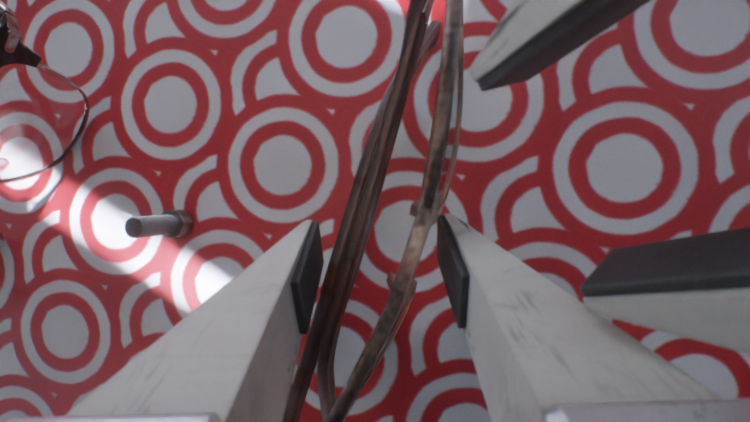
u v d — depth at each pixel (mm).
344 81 137
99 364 154
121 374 54
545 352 53
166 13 148
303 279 85
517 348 54
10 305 161
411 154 134
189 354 57
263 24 142
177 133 148
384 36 135
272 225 142
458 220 102
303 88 140
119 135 152
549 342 55
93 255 154
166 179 149
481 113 130
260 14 142
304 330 85
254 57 142
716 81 118
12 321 161
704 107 119
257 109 142
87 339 155
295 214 140
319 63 138
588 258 125
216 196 145
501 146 129
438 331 133
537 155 127
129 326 152
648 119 121
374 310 136
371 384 137
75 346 156
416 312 134
